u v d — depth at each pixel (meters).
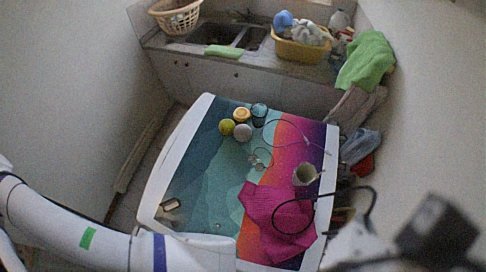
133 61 1.242
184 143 0.674
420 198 0.237
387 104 0.550
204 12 1.554
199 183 0.568
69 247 0.089
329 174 0.593
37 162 0.407
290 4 1.280
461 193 0.120
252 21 1.443
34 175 0.359
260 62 1.095
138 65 1.313
